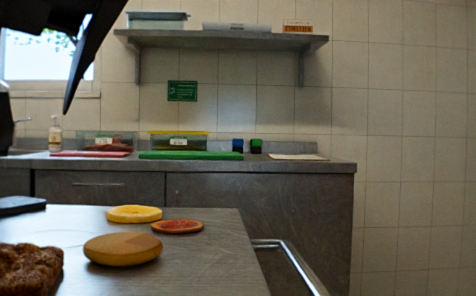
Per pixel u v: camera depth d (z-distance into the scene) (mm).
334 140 2333
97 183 1578
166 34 1955
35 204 586
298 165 1652
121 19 2232
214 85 2278
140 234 408
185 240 453
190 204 1640
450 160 2386
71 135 2234
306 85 2313
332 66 2319
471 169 2397
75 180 1606
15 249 328
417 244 2388
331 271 1688
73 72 383
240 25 2032
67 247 407
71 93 375
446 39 2362
